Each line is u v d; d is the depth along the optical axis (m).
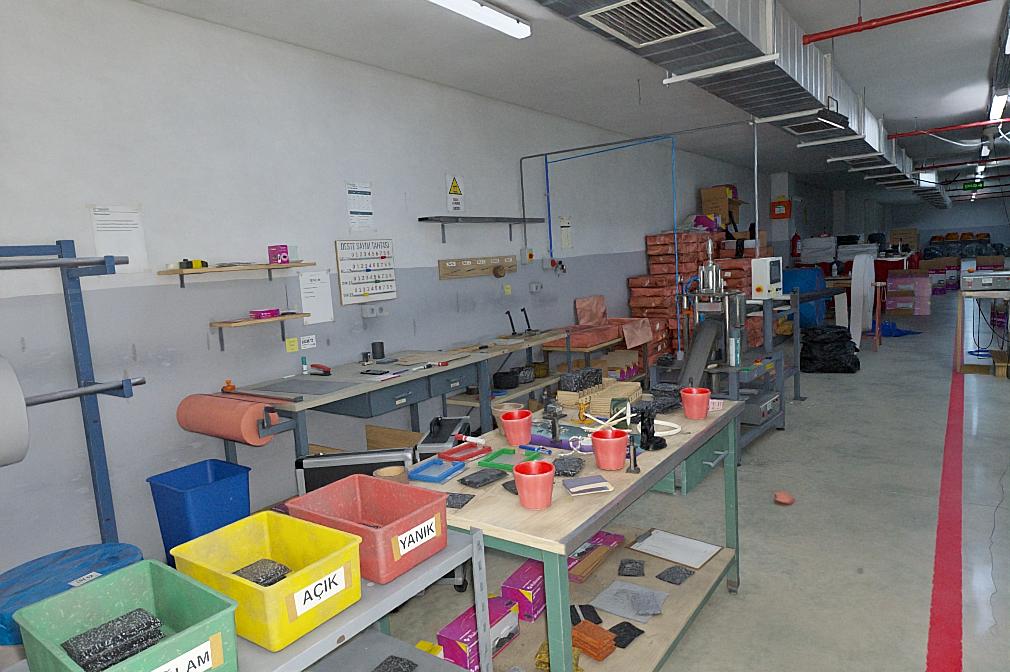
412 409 4.233
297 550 1.299
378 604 1.177
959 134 8.570
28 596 2.194
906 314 10.717
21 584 2.285
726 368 4.066
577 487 1.653
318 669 1.550
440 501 1.351
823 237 12.116
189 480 2.935
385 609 1.191
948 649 2.143
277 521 1.328
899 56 4.545
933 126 7.754
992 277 6.074
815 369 6.661
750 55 2.945
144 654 0.864
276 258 3.286
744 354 4.527
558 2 2.174
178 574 1.089
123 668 0.849
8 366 2.071
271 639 1.039
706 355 4.226
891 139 7.923
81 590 1.069
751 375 3.985
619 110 5.695
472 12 3.006
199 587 1.042
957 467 3.761
